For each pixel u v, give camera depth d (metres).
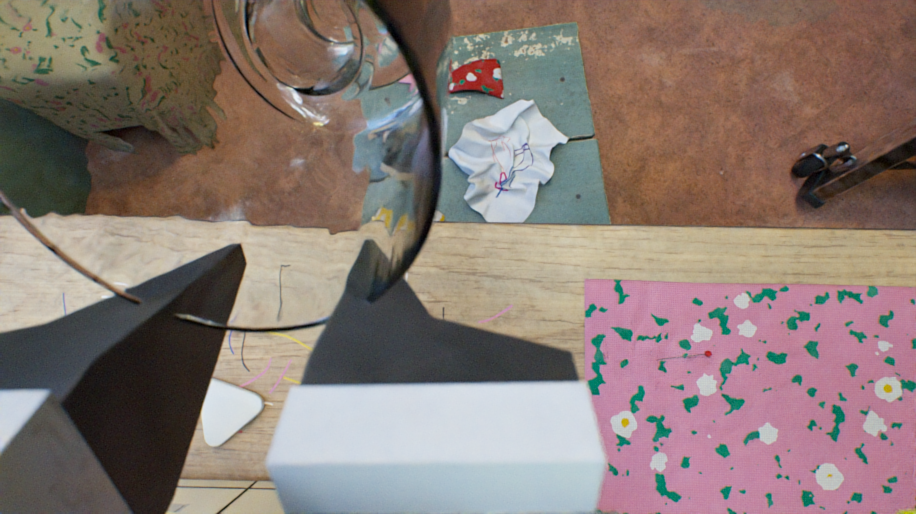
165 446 0.094
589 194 0.654
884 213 1.099
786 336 0.333
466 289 0.339
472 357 0.074
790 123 1.124
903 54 1.140
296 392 0.067
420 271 0.341
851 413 0.327
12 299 0.341
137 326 0.087
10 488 0.062
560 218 0.651
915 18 1.149
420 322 0.085
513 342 0.078
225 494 0.292
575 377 0.071
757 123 1.125
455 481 0.060
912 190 1.104
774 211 1.102
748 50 1.144
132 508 0.084
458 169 0.660
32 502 0.065
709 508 0.321
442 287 0.339
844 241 0.340
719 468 0.324
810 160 1.043
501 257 0.341
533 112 0.662
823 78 1.135
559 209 0.652
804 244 0.340
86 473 0.075
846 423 0.326
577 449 0.059
